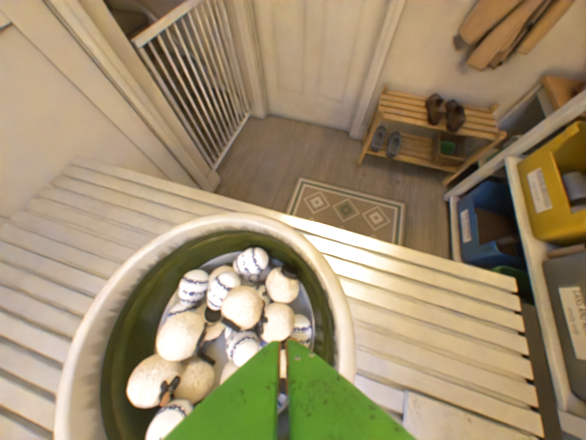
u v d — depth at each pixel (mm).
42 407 297
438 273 387
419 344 344
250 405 67
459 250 1069
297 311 354
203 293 320
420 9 862
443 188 1337
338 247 411
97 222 436
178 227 280
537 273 665
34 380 312
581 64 862
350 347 217
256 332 311
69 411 193
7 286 383
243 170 1404
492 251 869
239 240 330
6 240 429
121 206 456
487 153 1222
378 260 398
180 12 812
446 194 1281
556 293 612
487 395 305
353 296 368
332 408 65
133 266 257
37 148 515
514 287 375
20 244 425
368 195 1305
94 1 538
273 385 78
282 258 339
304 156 1465
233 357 249
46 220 438
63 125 551
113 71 610
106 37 583
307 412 64
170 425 212
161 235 275
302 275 316
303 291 354
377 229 1195
